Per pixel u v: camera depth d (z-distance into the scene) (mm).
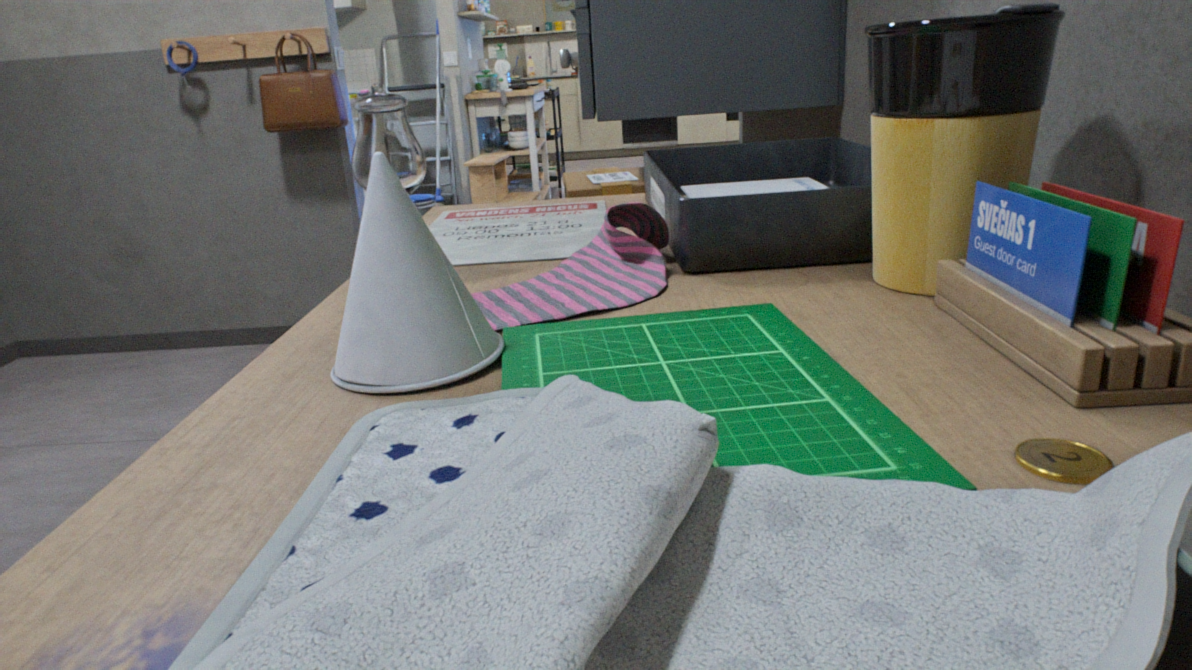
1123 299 283
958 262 369
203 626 184
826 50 810
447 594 170
